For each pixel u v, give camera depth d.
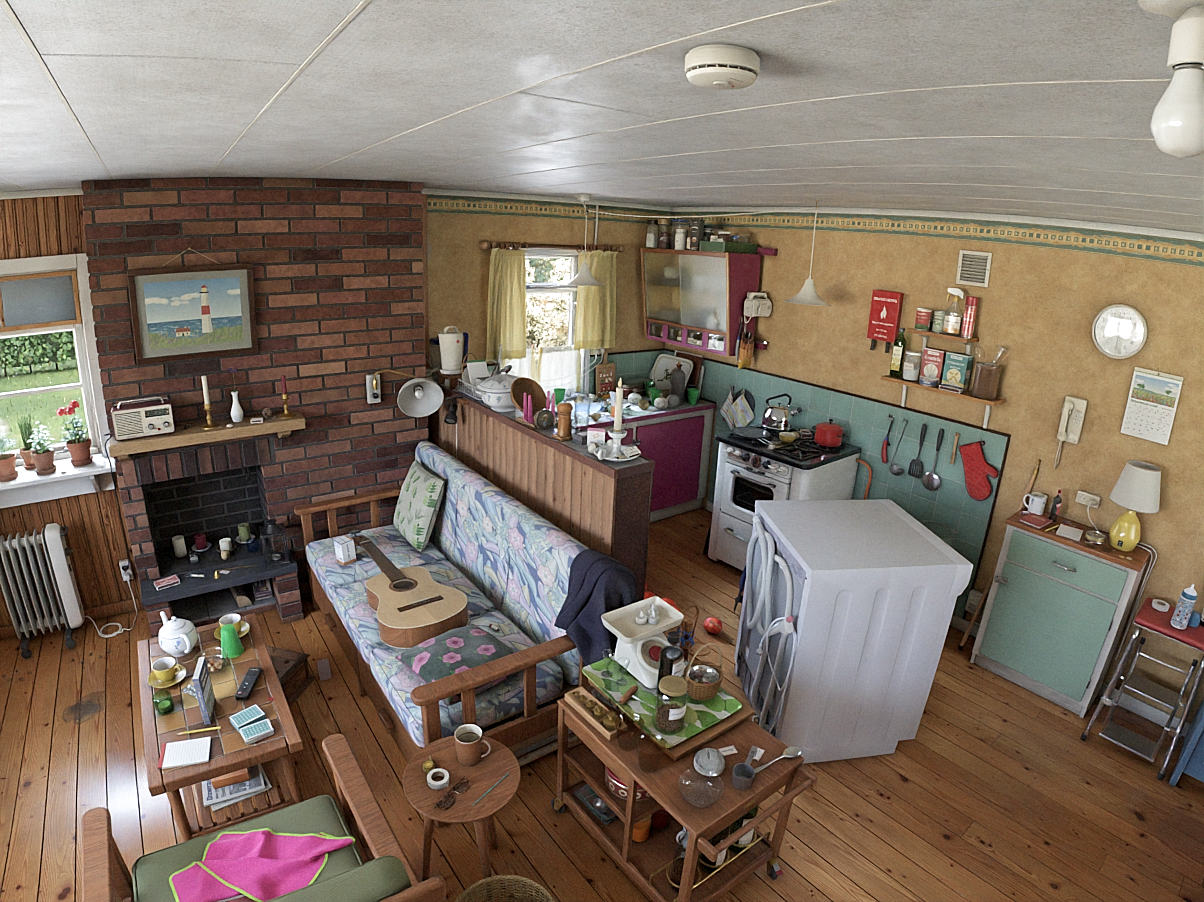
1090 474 2.625
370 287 3.114
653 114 1.347
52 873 1.611
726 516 3.776
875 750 2.379
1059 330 2.653
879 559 2.171
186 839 1.671
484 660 2.110
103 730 2.244
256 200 2.682
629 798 1.721
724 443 3.734
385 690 2.187
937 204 2.729
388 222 3.081
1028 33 0.616
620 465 2.369
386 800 2.118
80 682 2.490
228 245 2.665
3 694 2.325
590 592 2.158
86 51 0.733
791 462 3.338
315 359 3.043
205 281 2.625
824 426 3.540
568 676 2.320
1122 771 2.179
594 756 2.010
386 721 2.265
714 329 4.061
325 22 0.744
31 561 2.549
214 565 2.989
